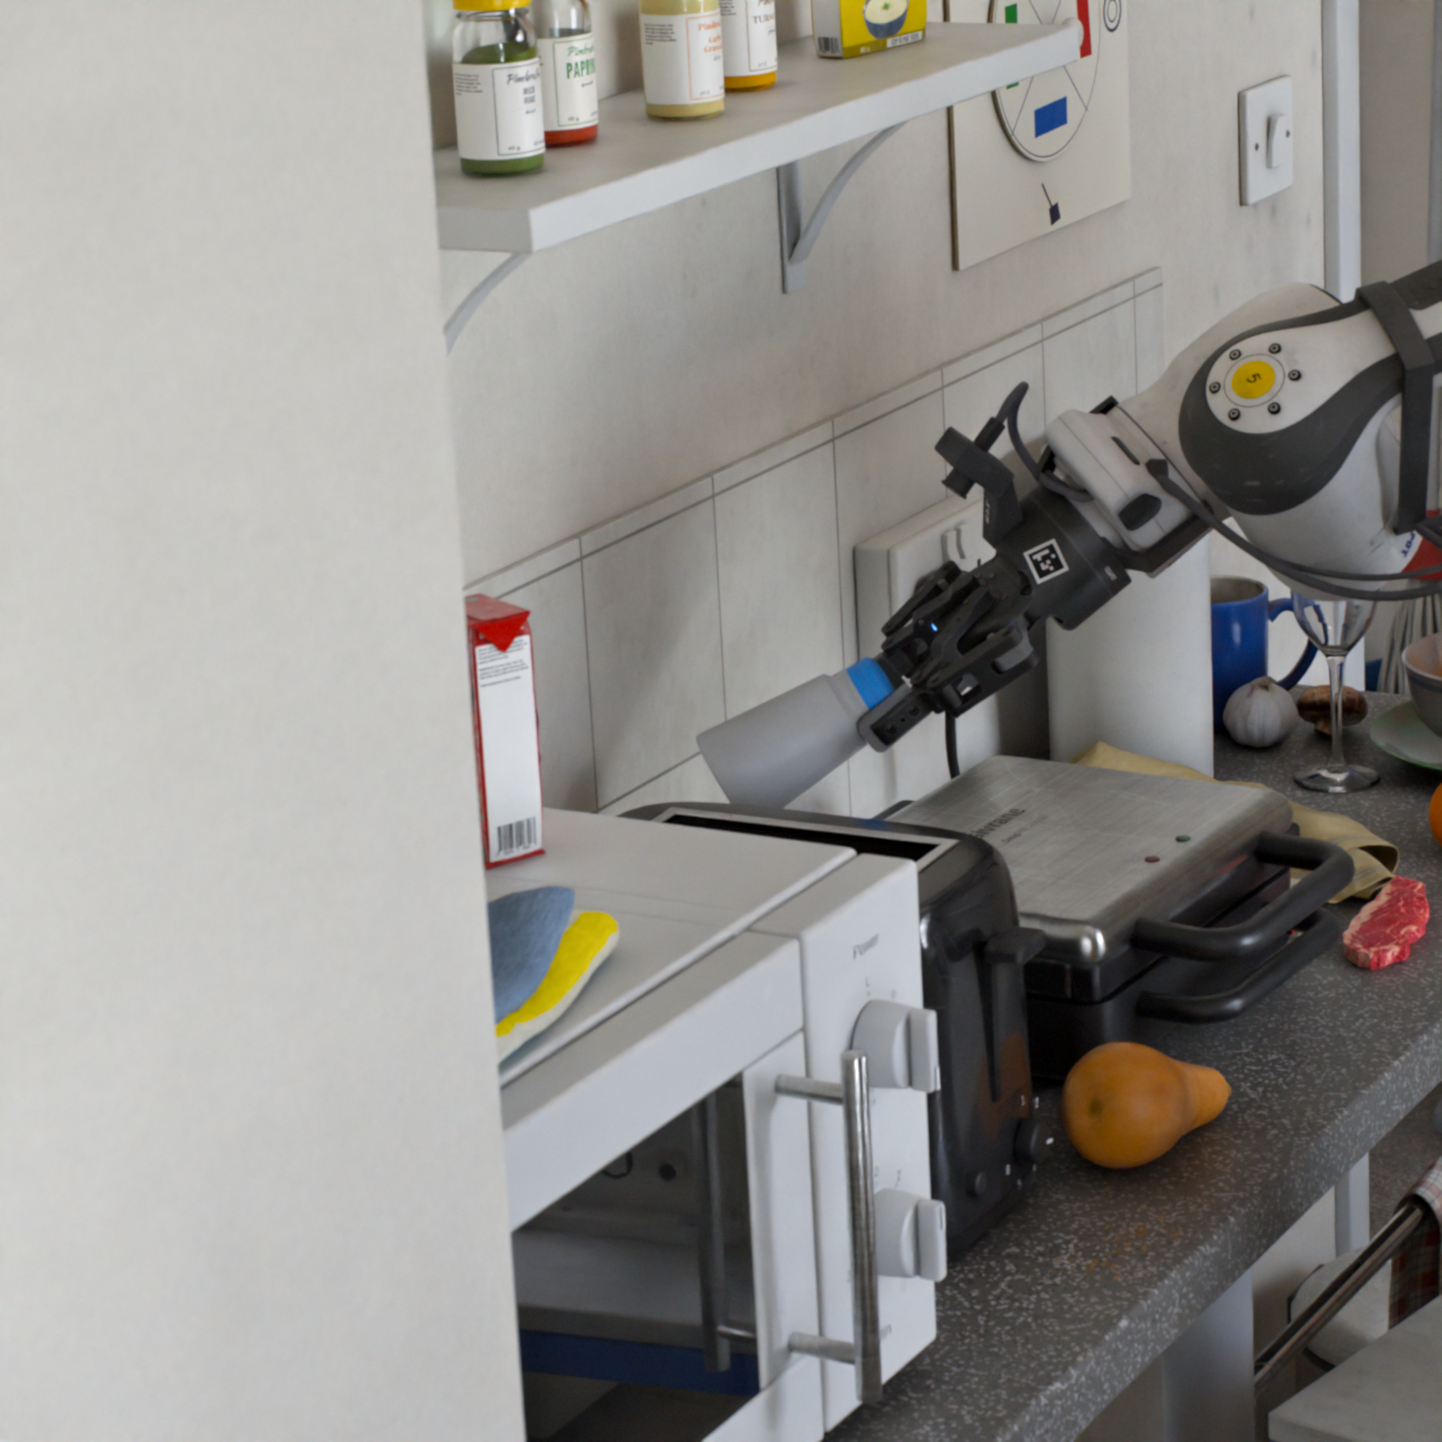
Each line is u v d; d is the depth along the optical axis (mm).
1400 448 2230
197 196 1285
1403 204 5257
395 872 1417
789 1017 1861
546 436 2357
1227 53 3119
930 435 2747
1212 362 2230
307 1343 1400
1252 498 2217
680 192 2160
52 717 1250
